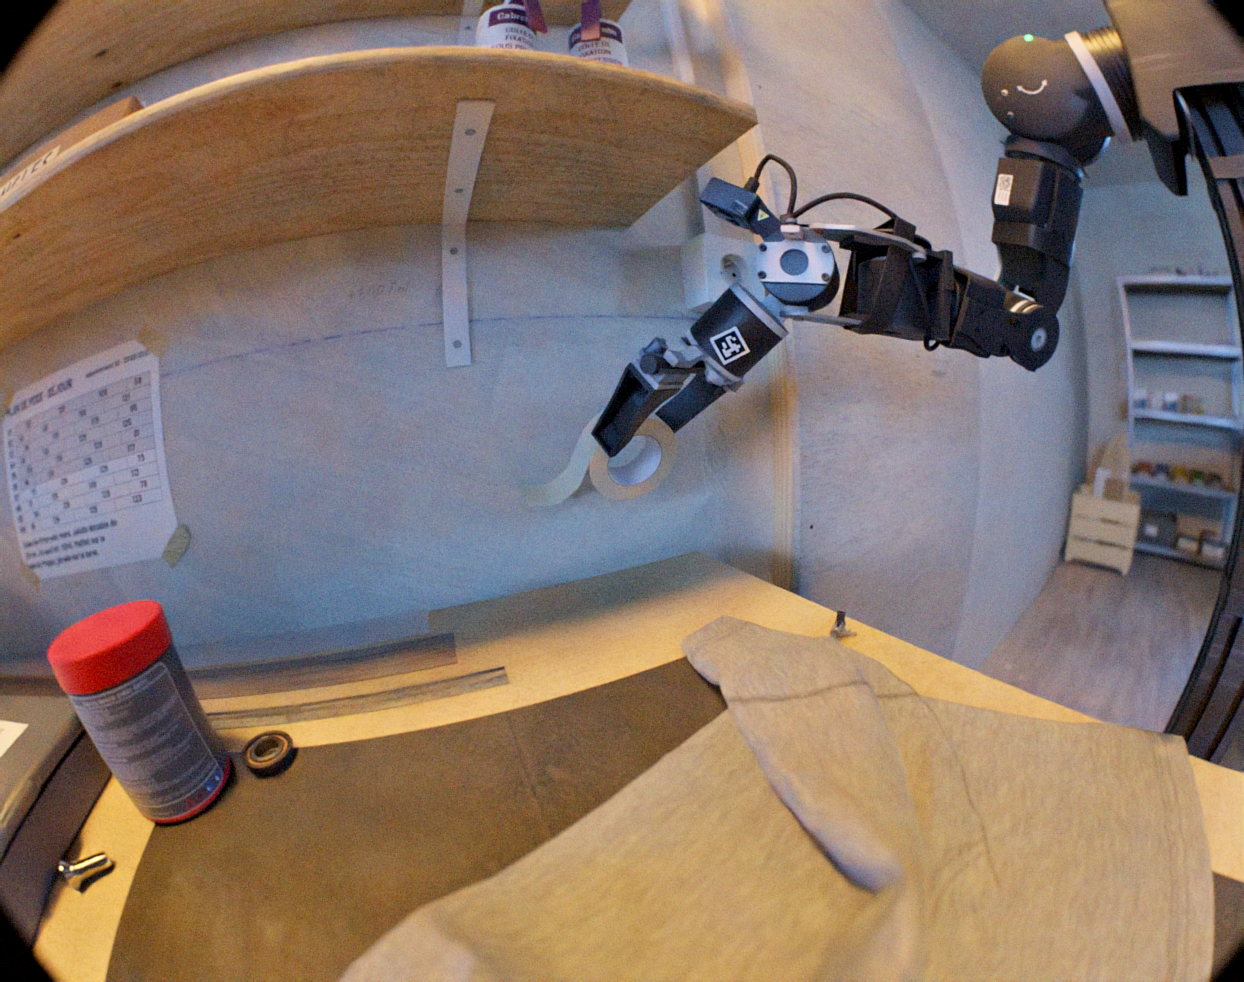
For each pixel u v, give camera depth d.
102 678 0.071
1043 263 0.211
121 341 0.191
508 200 0.306
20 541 0.125
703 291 0.409
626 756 0.178
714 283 0.405
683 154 0.257
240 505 0.280
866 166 0.487
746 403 0.493
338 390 0.311
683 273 0.433
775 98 0.401
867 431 0.530
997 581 1.037
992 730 0.140
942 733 0.148
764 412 0.506
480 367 0.363
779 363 0.479
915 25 0.666
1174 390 1.229
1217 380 0.884
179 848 0.070
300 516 0.308
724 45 0.384
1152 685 0.623
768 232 0.266
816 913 0.081
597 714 0.211
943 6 0.580
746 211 0.261
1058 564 1.638
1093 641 0.976
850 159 0.470
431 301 0.334
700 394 0.393
